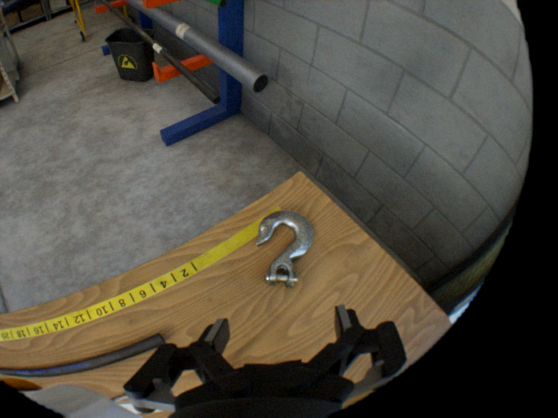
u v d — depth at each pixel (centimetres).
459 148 60.4
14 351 19.5
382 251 30.6
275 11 121.8
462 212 59.8
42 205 134.6
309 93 123.3
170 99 202.9
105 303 28.9
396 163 89.0
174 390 19.0
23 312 25.7
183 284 31.4
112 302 29.1
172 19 168.9
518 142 32.2
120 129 181.1
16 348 20.1
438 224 71.8
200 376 10.4
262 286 30.3
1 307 82.5
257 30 139.1
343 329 10.5
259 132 171.2
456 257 60.2
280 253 33.7
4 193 139.6
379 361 5.5
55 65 260.5
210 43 139.3
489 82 44.3
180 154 161.6
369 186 105.7
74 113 197.3
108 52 264.8
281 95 142.7
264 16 129.9
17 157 163.6
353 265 30.2
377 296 25.3
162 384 8.3
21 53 297.4
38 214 129.8
